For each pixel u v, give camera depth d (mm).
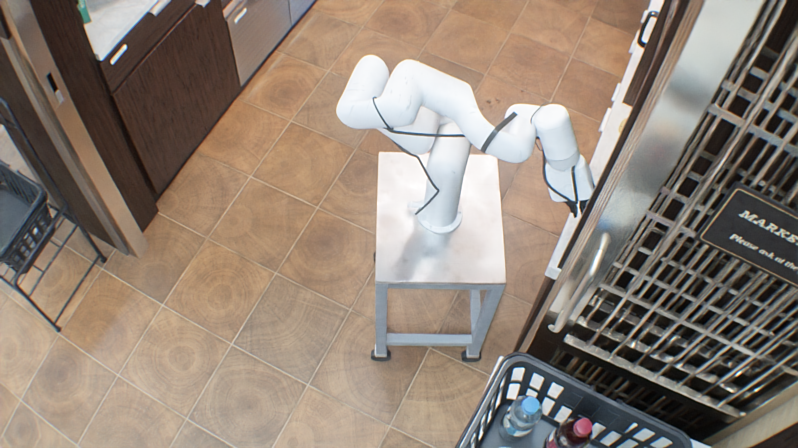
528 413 1245
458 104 1433
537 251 2665
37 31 1534
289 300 2511
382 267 1847
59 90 1731
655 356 1487
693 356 1514
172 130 2482
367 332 2467
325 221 2681
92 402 2260
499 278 1849
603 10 3378
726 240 977
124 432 2218
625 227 1065
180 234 2618
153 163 2449
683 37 793
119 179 2308
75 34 1767
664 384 1455
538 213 2750
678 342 1506
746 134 943
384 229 1904
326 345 2434
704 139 924
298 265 2582
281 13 2898
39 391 2255
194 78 2473
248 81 2999
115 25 1954
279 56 3095
